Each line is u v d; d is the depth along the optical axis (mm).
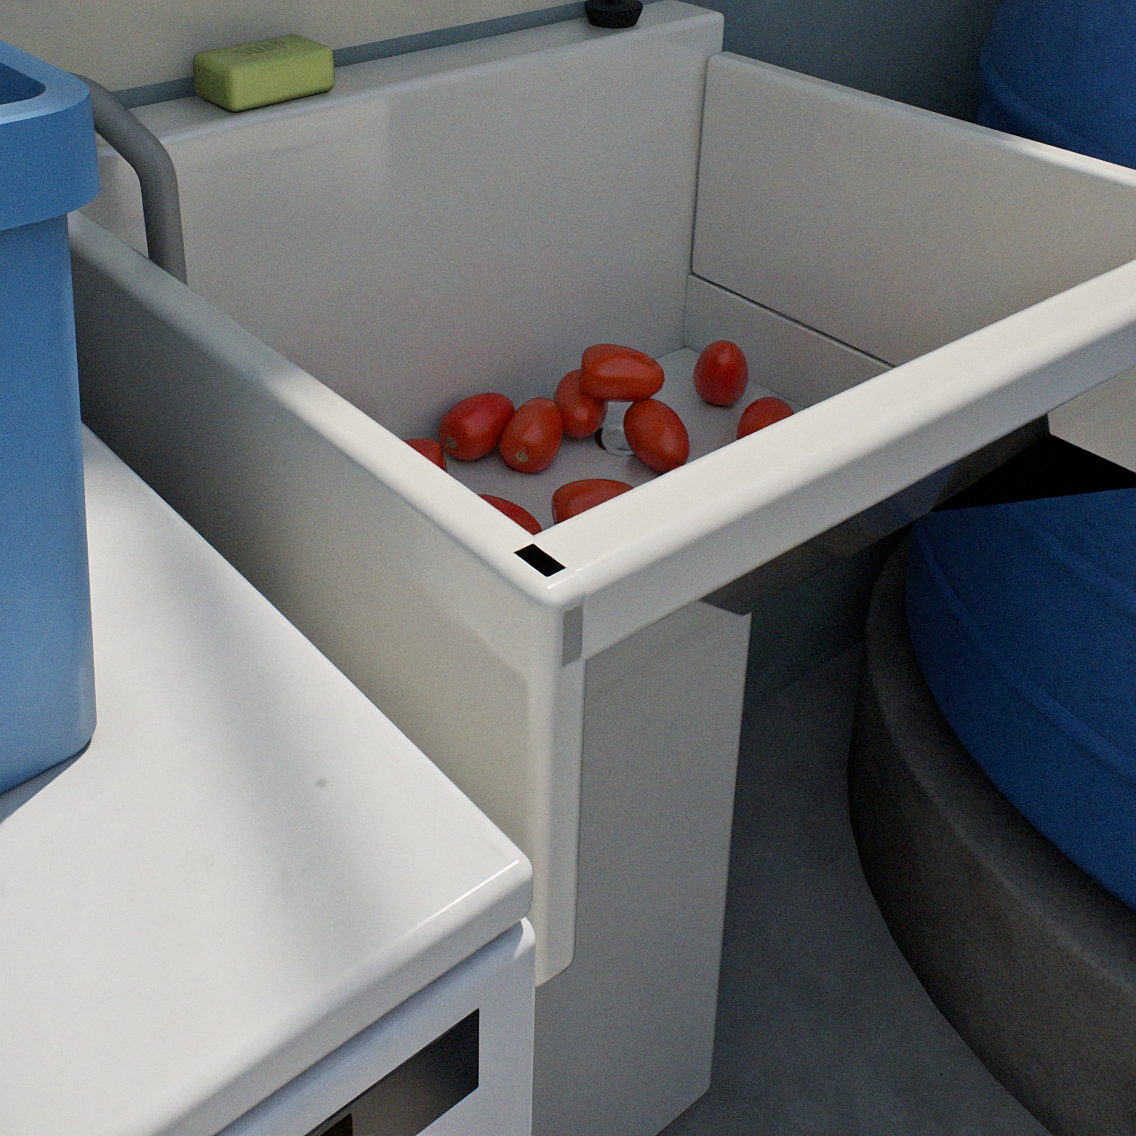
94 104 828
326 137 975
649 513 578
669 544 568
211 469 744
